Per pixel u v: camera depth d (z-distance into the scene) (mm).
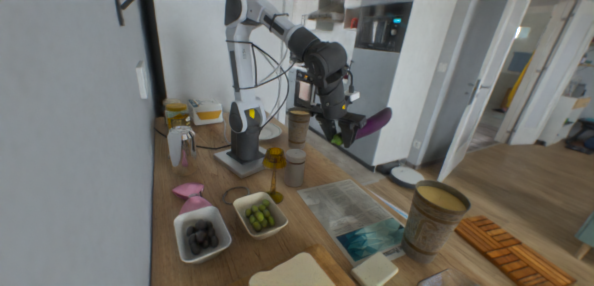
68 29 172
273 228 466
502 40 2115
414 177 2353
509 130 3673
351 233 482
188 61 1080
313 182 645
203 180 611
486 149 3445
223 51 1135
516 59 6132
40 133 117
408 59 2089
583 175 2906
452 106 2541
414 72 2199
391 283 388
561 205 2253
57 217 122
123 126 323
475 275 415
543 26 5696
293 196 580
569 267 1574
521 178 2696
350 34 3294
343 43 3442
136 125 447
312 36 468
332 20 3200
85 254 149
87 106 190
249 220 468
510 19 2028
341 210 546
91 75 212
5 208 87
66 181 137
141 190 401
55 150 129
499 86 6587
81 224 149
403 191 2248
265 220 466
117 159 265
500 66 2485
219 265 392
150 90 989
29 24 121
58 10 159
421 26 2005
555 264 1588
